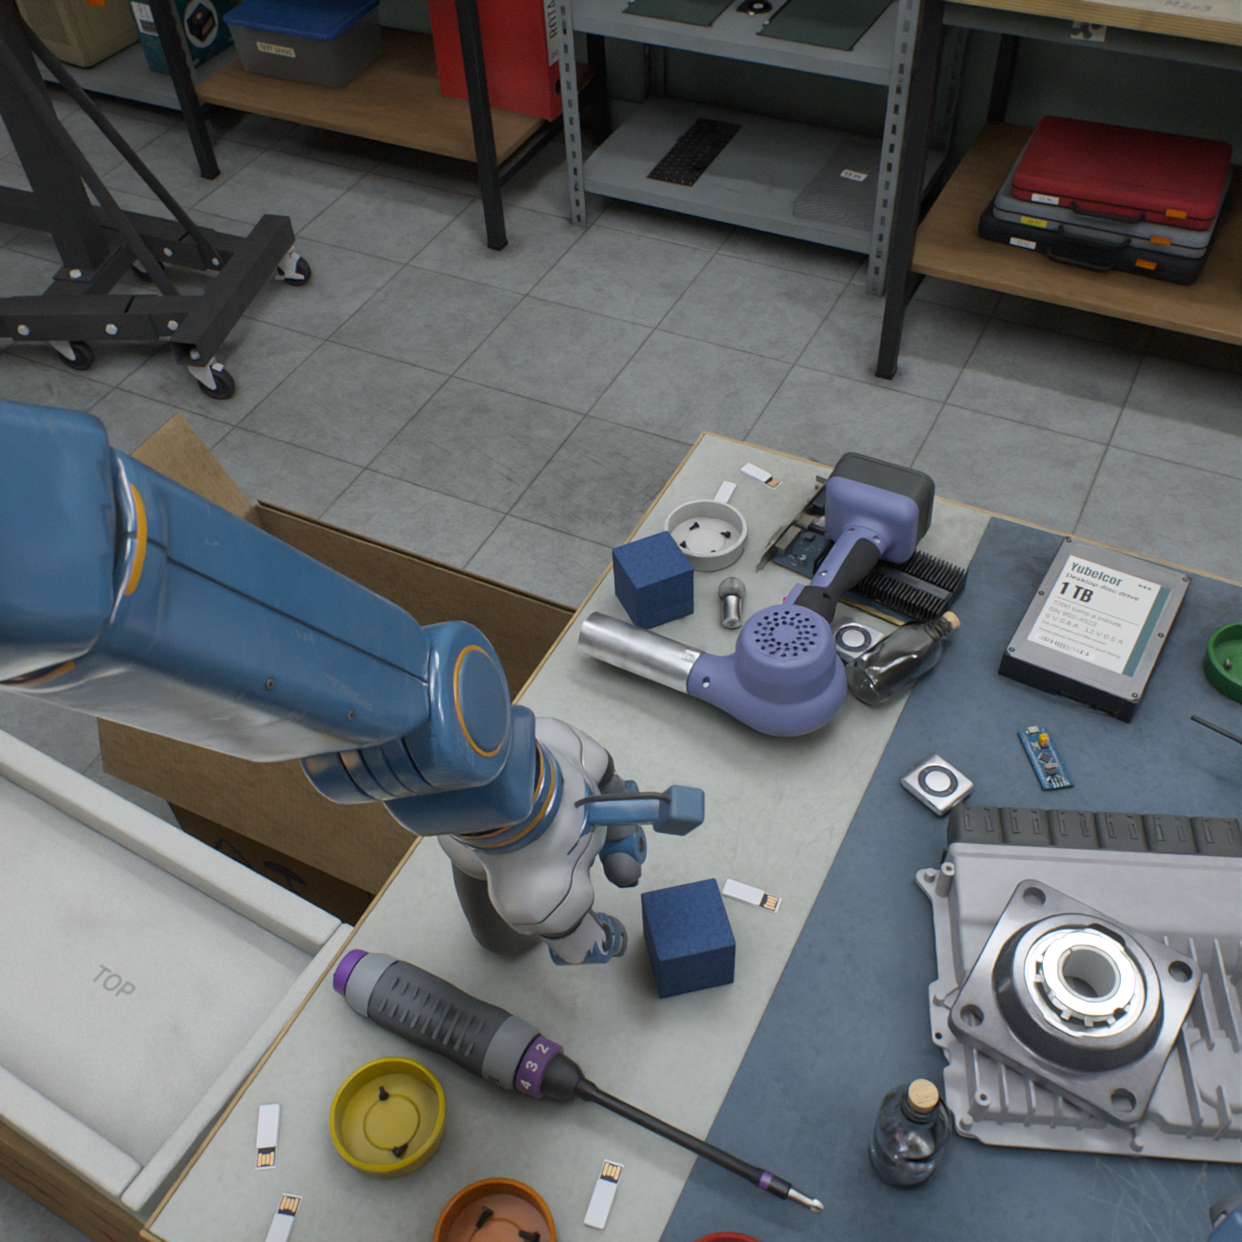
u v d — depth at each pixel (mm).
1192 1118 748
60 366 2639
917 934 861
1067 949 761
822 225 2633
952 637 1030
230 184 3091
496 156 2703
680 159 2828
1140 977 761
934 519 1122
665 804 604
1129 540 2171
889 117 2383
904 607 1042
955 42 2638
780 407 2444
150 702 385
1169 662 1003
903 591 1047
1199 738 954
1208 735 956
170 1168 971
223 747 445
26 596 299
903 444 2358
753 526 1127
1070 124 2347
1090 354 2505
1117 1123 732
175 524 365
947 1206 746
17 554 299
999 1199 748
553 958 670
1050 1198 747
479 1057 788
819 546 1102
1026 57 2608
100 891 1181
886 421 2403
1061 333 2554
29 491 309
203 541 376
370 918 890
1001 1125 767
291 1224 756
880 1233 739
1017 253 2325
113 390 2578
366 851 1323
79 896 1179
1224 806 915
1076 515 2216
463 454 2398
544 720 653
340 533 1527
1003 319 2593
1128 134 2314
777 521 1129
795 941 864
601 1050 820
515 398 2500
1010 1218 741
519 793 555
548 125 2891
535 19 2651
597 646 993
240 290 2549
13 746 1242
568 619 1432
